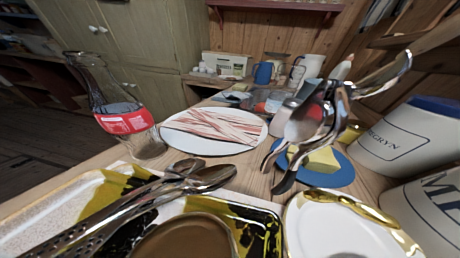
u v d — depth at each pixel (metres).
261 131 0.284
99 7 0.715
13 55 1.088
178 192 0.131
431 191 0.128
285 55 0.839
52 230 0.104
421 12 0.367
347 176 0.195
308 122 0.084
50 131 1.349
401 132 0.183
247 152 0.239
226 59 0.903
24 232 0.101
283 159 0.223
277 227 0.113
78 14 0.771
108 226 0.084
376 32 0.540
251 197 0.163
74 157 1.092
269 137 0.290
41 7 0.795
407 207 0.140
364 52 0.575
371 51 0.530
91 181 0.141
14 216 0.102
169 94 1.047
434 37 0.123
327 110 0.072
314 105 0.078
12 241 0.096
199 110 0.331
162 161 0.202
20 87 1.514
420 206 0.131
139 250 0.060
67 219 0.111
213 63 0.972
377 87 0.060
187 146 0.219
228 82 0.782
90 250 0.072
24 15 1.167
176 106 1.127
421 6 0.374
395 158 0.195
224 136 0.245
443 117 0.150
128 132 0.148
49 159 1.051
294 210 0.140
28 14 1.149
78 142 1.249
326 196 0.144
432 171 0.222
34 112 1.634
